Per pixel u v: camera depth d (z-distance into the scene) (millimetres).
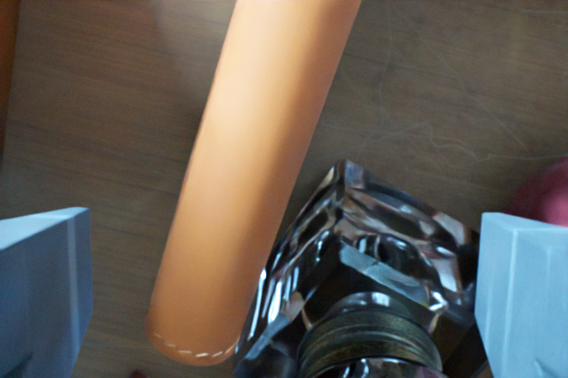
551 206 259
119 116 296
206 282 218
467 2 273
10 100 296
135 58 287
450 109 289
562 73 281
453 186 300
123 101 294
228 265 215
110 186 308
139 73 289
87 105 295
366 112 291
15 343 89
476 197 301
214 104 204
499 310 103
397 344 263
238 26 196
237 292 220
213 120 205
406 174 299
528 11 274
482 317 108
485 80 284
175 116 295
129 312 330
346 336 266
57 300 99
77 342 106
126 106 295
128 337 334
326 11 188
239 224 210
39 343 95
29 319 92
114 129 298
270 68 194
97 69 290
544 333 91
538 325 92
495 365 104
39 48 288
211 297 219
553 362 89
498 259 103
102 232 316
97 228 315
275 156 203
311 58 193
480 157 295
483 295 108
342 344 268
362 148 296
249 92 197
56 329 99
